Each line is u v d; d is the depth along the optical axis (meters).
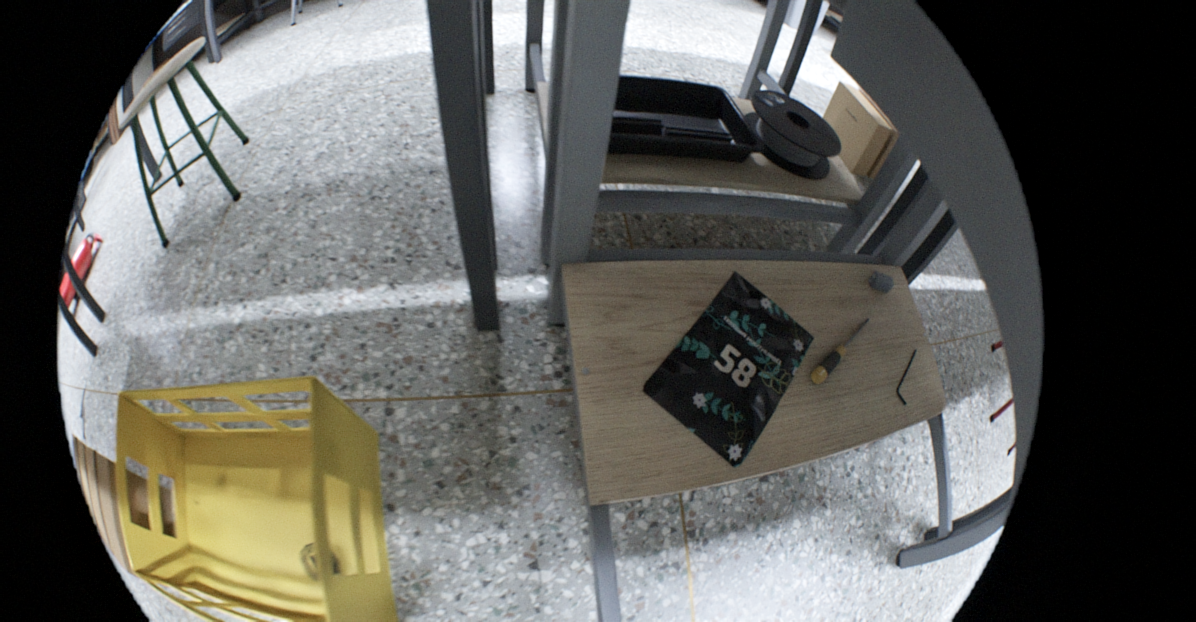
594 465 0.426
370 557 0.504
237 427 0.575
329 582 0.321
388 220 0.774
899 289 0.557
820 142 0.617
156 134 1.065
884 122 0.787
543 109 0.683
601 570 0.390
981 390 0.658
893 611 0.438
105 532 0.230
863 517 0.544
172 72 0.411
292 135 0.916
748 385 0.465
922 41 0.125
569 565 0.526
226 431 0.528
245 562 0.466
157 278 0.703
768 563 0.522
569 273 0.527
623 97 0.705
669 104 0.711
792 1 1.443
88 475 0.269
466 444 0.597
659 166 0.628
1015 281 0.111
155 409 0.563
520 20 1.235
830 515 0.551
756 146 0.603
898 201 0.624
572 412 0.626
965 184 0.152
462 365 0.651
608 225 0.785
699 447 0.437
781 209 0.638
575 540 0.542
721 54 1.212
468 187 0.411
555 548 0.536
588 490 0.424
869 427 0.447
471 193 0.419
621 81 0.681
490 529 0.544
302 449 0.565
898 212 0.632
